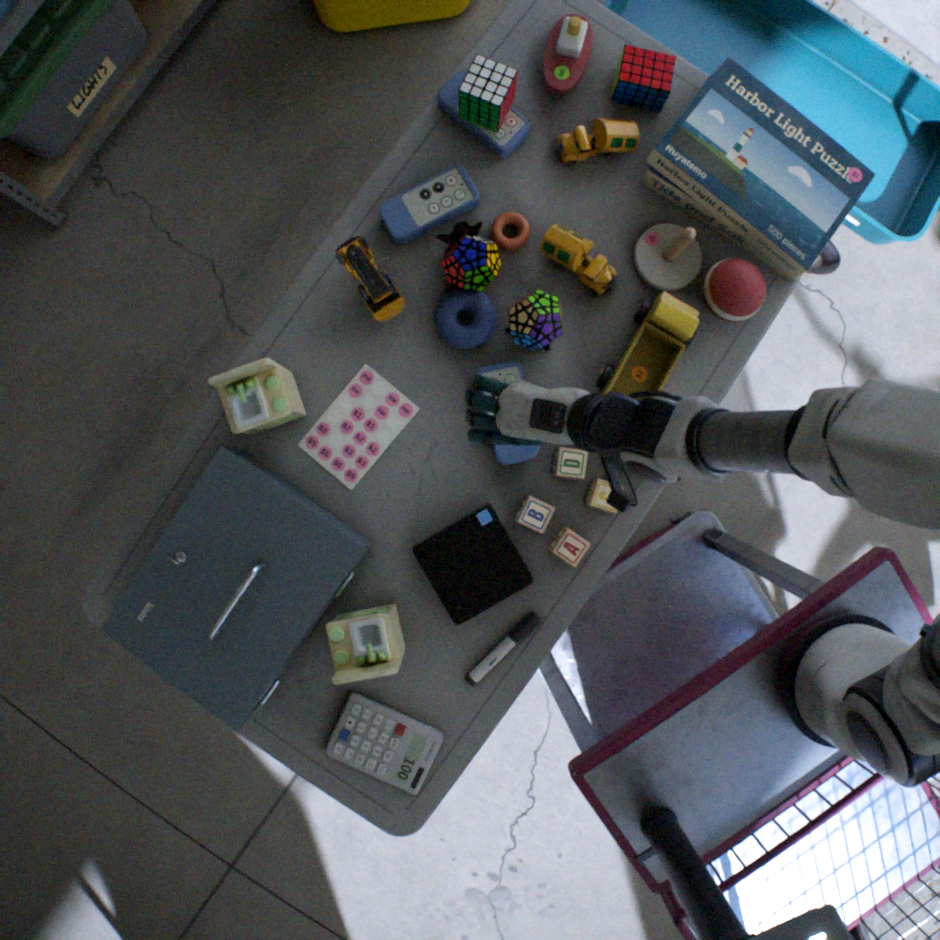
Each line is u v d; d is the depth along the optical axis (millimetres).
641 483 1013
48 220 1676
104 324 1729
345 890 1707
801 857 1226
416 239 1013
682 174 944
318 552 906
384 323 1008
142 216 1739
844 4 1811
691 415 648
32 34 1373
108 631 894
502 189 1018
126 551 988
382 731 976
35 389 1719
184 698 1710
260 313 1741
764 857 845
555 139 1023
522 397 809
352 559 907
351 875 1709
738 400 1770
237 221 1746
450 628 999
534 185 1020
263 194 1749
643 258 1007
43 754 1693
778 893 1223
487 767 1727
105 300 1730
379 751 973
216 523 903
